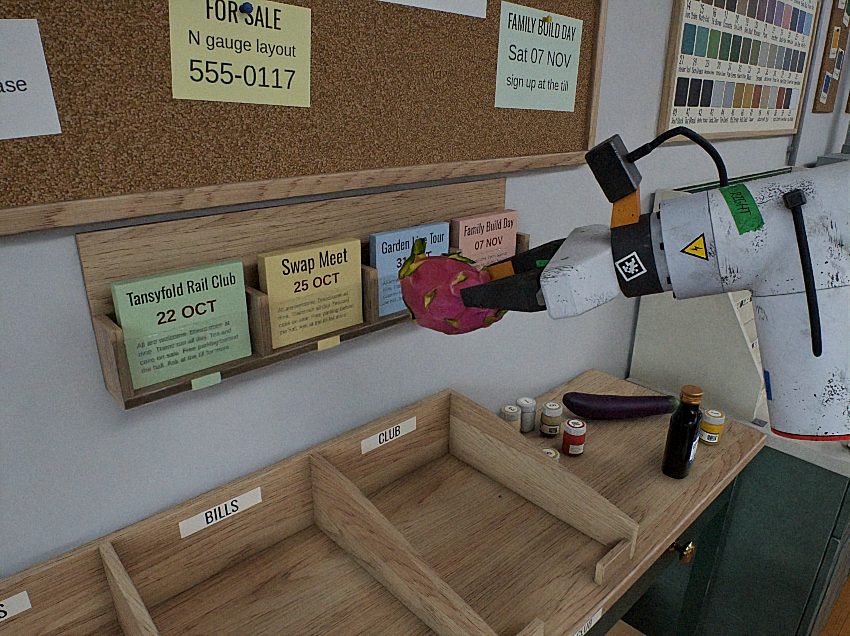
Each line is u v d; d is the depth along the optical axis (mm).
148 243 570
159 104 539
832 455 1088
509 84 850
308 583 690
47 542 585
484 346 999
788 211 388
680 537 889
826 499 1111
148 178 550
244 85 588
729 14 1271
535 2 842
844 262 379
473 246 837
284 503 741
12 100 459
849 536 1210
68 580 573
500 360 1042
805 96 1740
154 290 548
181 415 652
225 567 704
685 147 1315
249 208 642
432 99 761
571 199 1059
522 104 881
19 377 529
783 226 389
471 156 838
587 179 1077
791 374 400
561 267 439
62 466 576
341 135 683
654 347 1329
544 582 696
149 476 645
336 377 793
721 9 1240
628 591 789
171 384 573
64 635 584
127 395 544
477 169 840
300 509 763
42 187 492
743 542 1260
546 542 760
